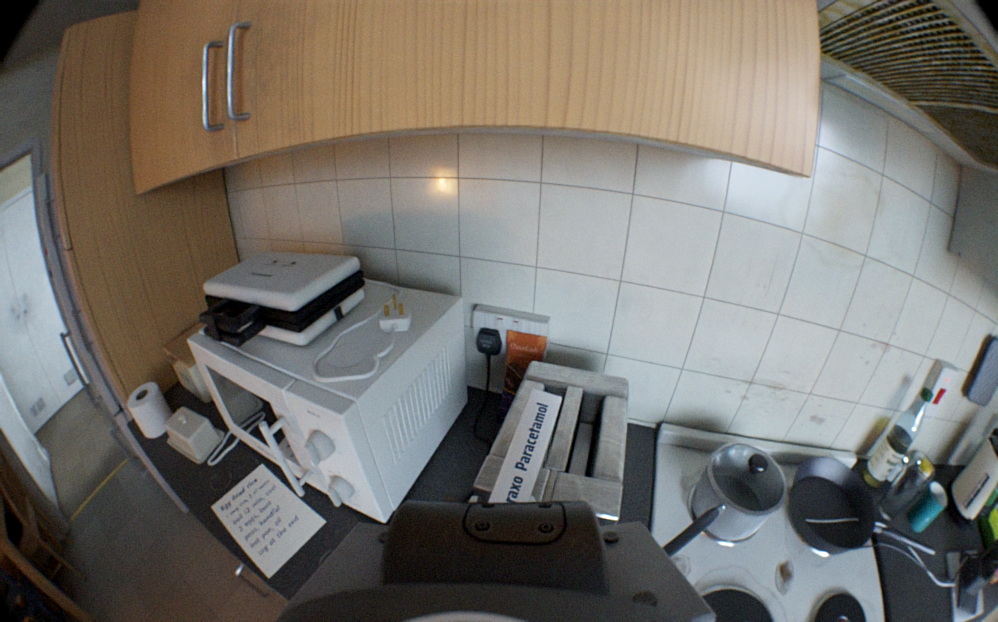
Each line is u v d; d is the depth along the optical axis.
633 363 0.670
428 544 0.072
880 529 0.344
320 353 0.464
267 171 0.742
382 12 0.219
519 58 0.217
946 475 0.388
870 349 0.462
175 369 0.704
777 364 0.561
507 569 0.067
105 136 0.369
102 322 0.496
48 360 1.242
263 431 0.399
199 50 0.279
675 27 0.170
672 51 0.180
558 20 0.193
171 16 0.250
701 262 0.537
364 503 0.481
